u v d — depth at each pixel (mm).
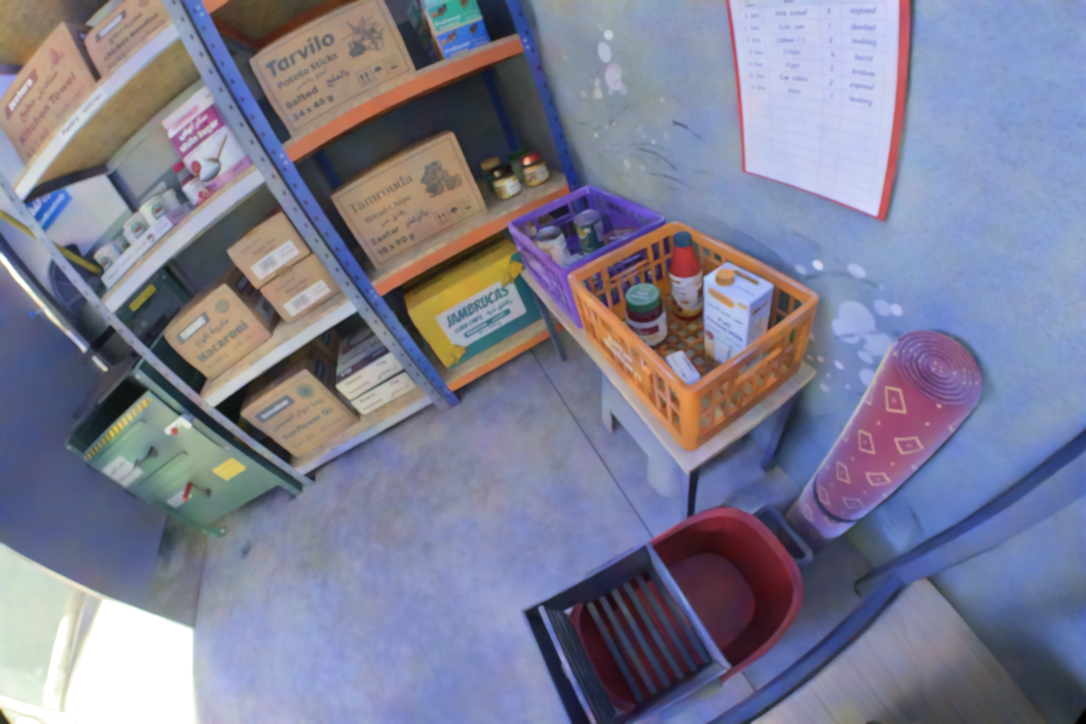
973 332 248
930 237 262
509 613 753
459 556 900
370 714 608
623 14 488
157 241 646
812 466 657
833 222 383
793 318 427
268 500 1262
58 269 638
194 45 441
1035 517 159
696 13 372
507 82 1126
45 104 311
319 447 1223
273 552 1058
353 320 1485
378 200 888
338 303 940
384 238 954
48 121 336
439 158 889
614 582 520
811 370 537
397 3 883
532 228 1182
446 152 887
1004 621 220
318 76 644
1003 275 195
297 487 1224
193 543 1096
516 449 1106
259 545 1097
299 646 774
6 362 519
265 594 930
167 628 861
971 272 229
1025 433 202
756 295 443
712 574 674
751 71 349
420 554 932
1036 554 183
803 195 408
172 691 648
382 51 676
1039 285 160
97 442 714
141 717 543
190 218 638
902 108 214
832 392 523
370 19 619
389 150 1174
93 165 609
